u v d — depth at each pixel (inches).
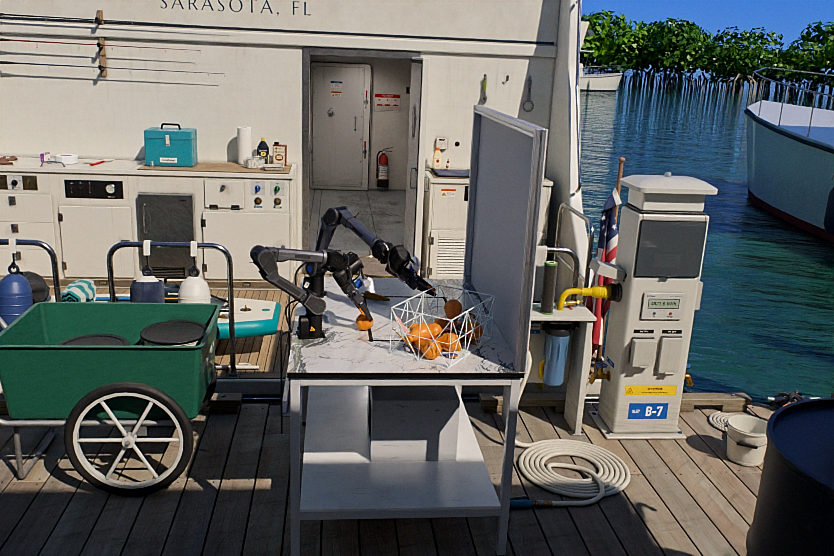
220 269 229.63
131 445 122.68
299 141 243.60
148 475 132.22
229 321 169.28
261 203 226.18
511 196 114.69
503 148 120.46
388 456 121.82
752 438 141.58
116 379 123.28
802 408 73.31
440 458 122.83
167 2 229.11
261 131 241.64
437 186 229.78
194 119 238.73
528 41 241.84
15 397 122.81
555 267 144.11
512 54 241.43
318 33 235.24
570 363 156.47
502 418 157.92
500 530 112.50
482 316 127.62
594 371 182.38
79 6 227.05
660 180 141.06
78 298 174.33
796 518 62.02
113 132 237.49
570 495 130.89
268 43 233.65
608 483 134.51
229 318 169.03
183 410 123.08
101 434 145.28
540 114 248.53
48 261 224.14
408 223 238.47
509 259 115.43
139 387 120.52
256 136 241.91
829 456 64.73
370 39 236.10
